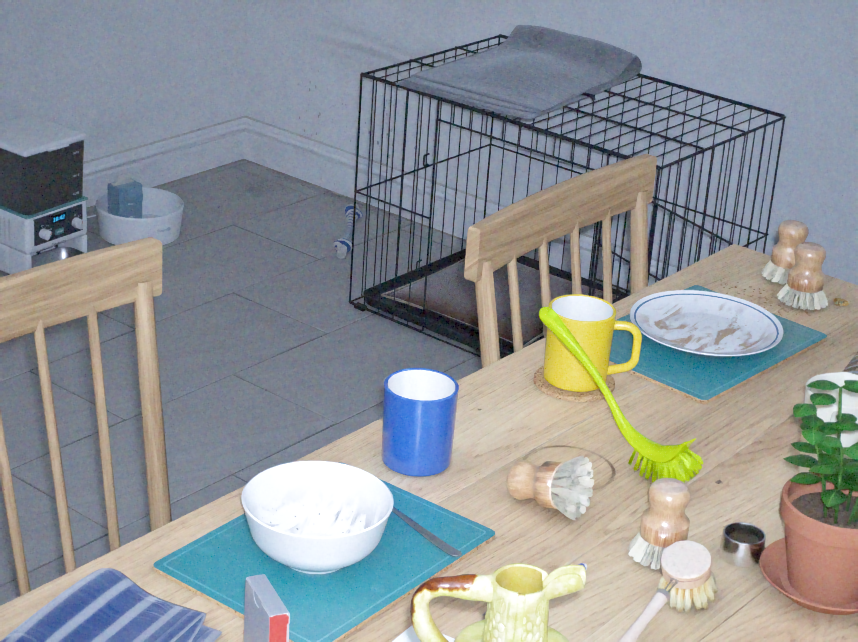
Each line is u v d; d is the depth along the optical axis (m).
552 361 2.161
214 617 1.697
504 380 2.195
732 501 1.961
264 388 3.775
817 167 3.897
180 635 1.647
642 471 1.991
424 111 4.579
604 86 3.954
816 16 3.794
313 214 4.694
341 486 1.835
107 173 4.644
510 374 2.211
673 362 2.258
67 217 4.195
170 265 4.332
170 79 4.737
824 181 3.896
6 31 4.261
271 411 3.683
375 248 4.192
